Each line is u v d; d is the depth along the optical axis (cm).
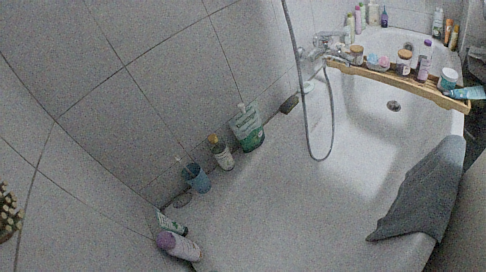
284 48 64.9
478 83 32.7
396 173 61.7
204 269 41.5
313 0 64.6
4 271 7.1
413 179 42.3
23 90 28.4
